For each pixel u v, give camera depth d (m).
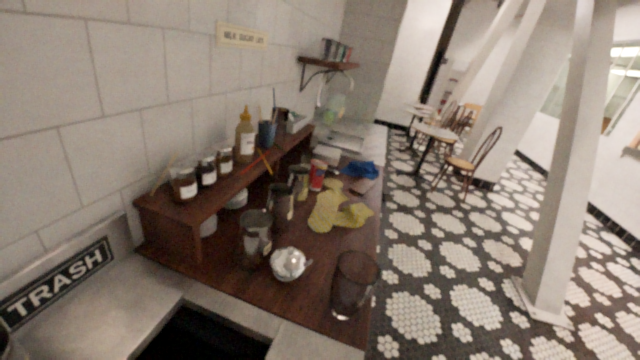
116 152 0.469
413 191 3.182
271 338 0.452
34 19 0.295
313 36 1.362
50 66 0.328
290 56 1.143
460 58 7.231
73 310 0.424
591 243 2.724
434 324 1.534
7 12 0.268
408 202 2.903
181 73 0.566
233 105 0.816
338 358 0.437
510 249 2.381
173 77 0.548
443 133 3.067
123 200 0.515
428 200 3.029
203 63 0.625
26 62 0.301
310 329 0.484
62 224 0.405
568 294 1.926
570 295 1.919
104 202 0.473
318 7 1.298
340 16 1.791
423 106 5.028
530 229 2.796
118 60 0.420
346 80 2.063
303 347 0.445
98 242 0.463
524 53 2.833
